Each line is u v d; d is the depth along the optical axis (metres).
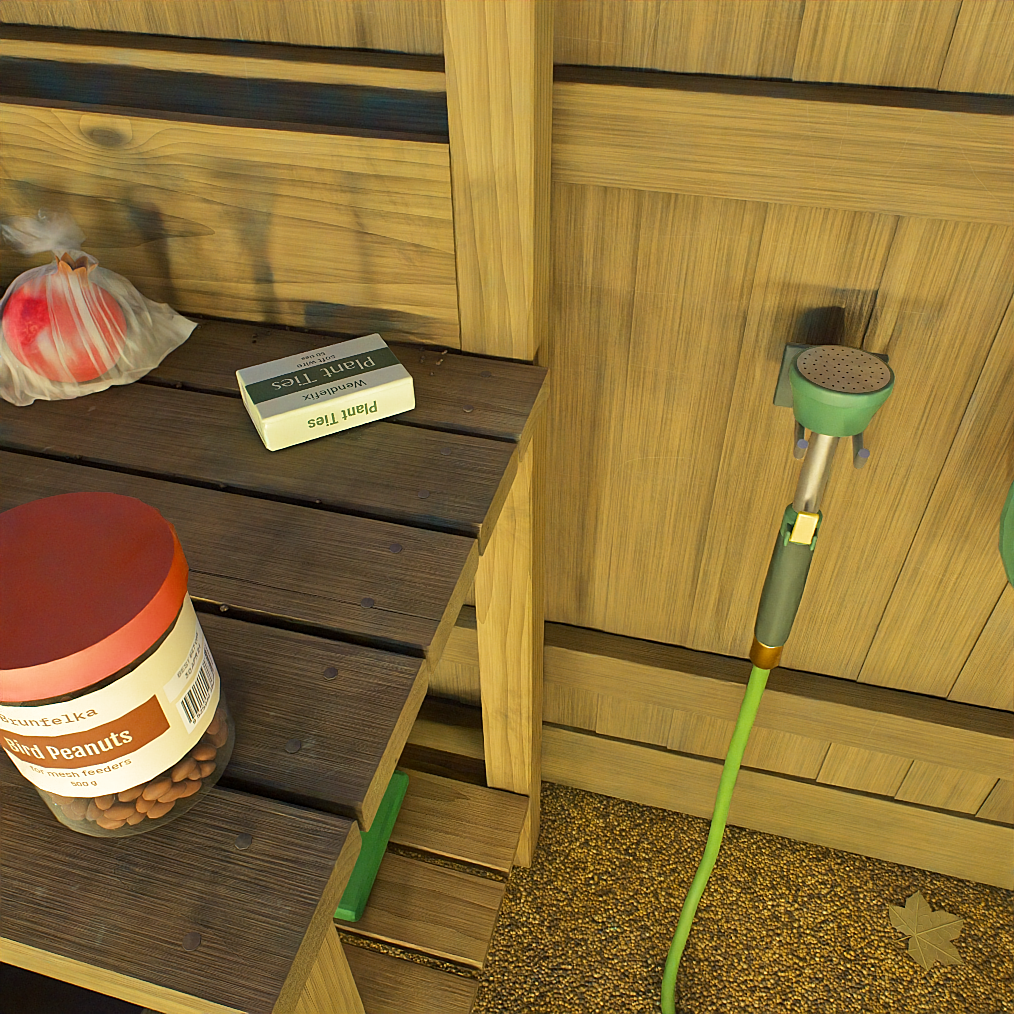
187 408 0.660
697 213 0.738
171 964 0.371
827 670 1.057
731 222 0.736
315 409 0.614
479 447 0.623
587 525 1.004
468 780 1.208
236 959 0.372
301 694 0.471
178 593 0.364
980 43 0.609
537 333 0.707
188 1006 0.362
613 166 0.688
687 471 0.917
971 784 1.126
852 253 0.727
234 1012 0.358
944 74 0.626
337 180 0.646
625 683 1.105
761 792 1.244
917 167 0.633
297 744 0.447
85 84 0.759
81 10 0.760
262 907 0.388
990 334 0.742
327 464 0.611
